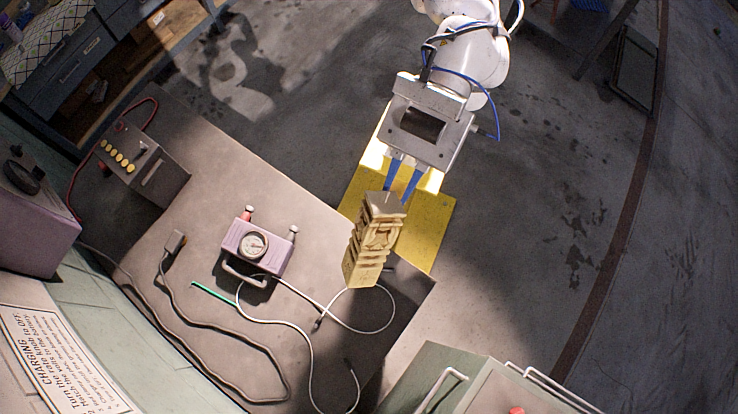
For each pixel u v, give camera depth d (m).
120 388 0.489
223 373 0.798
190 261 0.886
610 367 1.491
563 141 1.894
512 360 1.531
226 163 0.973
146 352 0.679
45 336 0.414
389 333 0.833
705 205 1.768
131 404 0.470
